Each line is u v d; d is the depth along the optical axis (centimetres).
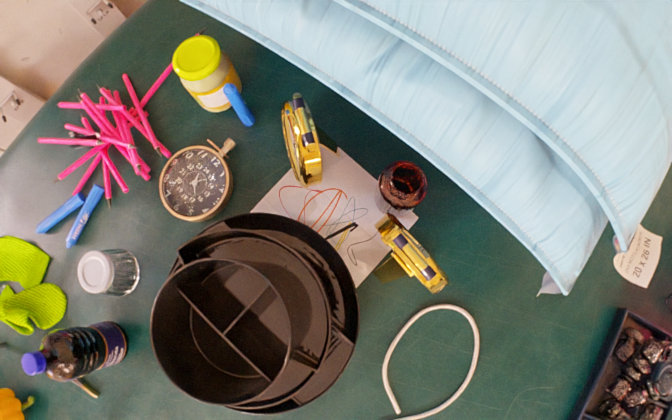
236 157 49.8
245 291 37.7
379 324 46.4
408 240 36.4
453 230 48.1
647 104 17.5
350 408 44.8
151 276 47.6
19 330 42.7
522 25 18.0
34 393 44.7
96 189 47.7
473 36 20.1
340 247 47.9
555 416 44.0
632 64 16.6
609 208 22.8
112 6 69.3
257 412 40.7
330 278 46.9
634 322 45.1
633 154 19.3
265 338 36.9
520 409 44.3
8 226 48.9
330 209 48.6
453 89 26.4
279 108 50.8
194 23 53.3
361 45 28.1
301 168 39.8
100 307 47.0
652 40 15.9
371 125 50.4
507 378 45.0
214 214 47.7
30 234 48.7
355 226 48.3
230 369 36.4
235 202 48.9
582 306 46.3
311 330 37.2
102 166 50.0
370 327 46.4
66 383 45.1
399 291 47.0
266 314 37.3
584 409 41.6
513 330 46.1
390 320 46.5
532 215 28.2
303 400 41.2
